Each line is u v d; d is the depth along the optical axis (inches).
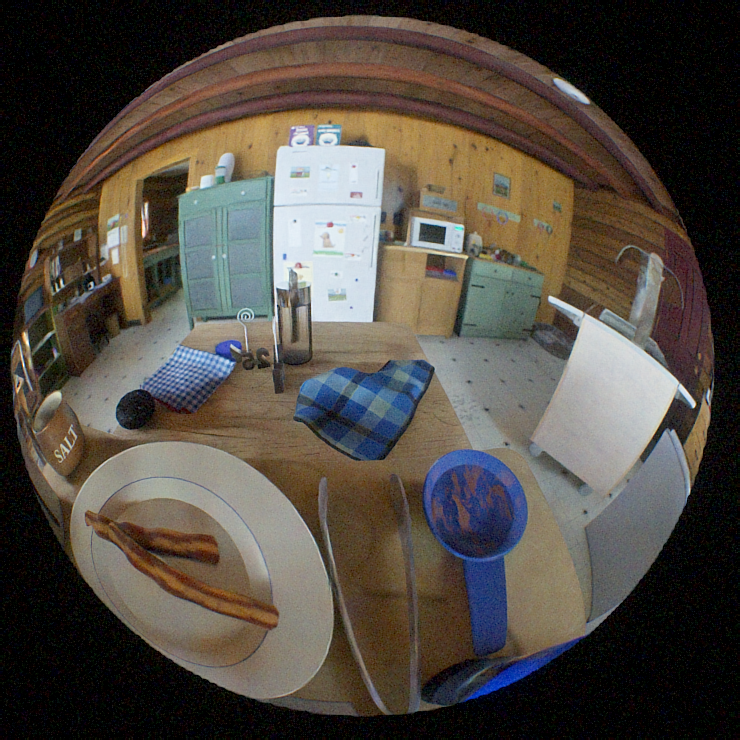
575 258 97.36
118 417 10.73
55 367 51.59
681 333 33.22
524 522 6.45
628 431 28.21
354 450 13.03
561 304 37.67
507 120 49.88
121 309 94.59
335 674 2.70
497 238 99.44
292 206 63.52
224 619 3.57
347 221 67.36
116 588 2.24
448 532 6.91
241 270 84.64
